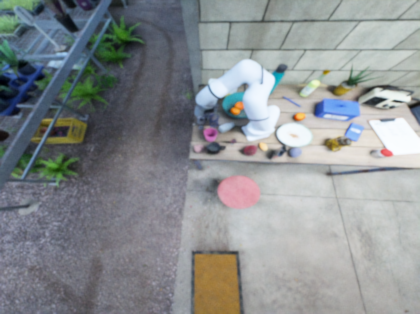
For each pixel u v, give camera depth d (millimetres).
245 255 1272
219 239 1324
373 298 1137
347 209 1378
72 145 1748
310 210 1387
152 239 1348
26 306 1200
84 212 1456
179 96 1969
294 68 1266
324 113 885
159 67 2198
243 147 878
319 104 931
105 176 1588
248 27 960
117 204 1475
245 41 1053
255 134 834
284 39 1025
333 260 1236
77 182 1578
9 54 906
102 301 1194
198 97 643
